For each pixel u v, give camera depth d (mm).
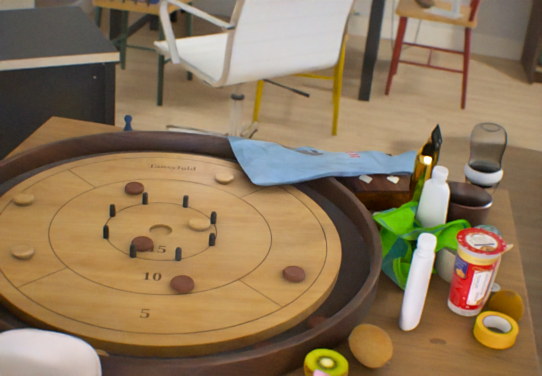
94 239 1134
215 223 1204
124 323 967
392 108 3870
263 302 1033
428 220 1220
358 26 4989
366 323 1053
